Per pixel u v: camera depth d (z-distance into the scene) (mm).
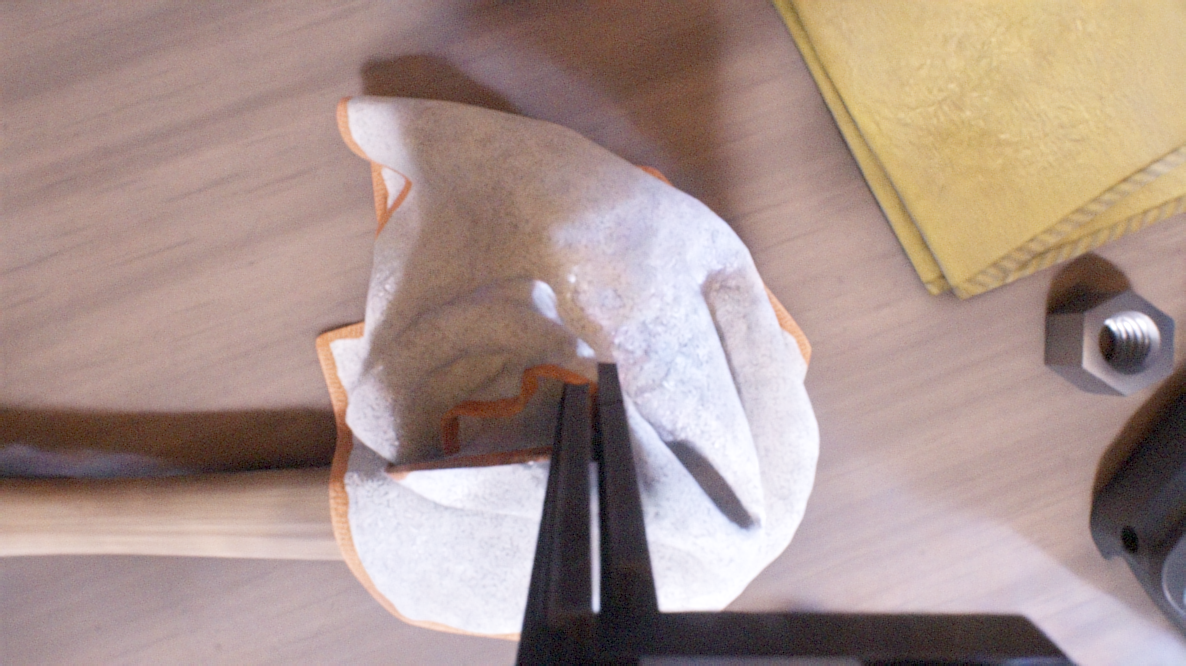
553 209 155
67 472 197
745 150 209
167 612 196
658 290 156
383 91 205
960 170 200
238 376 200
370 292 186
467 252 170
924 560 207
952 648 65
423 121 170
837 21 200
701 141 209
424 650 199
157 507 173
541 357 139
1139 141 204
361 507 173
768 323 183
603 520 95
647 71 209
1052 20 204
